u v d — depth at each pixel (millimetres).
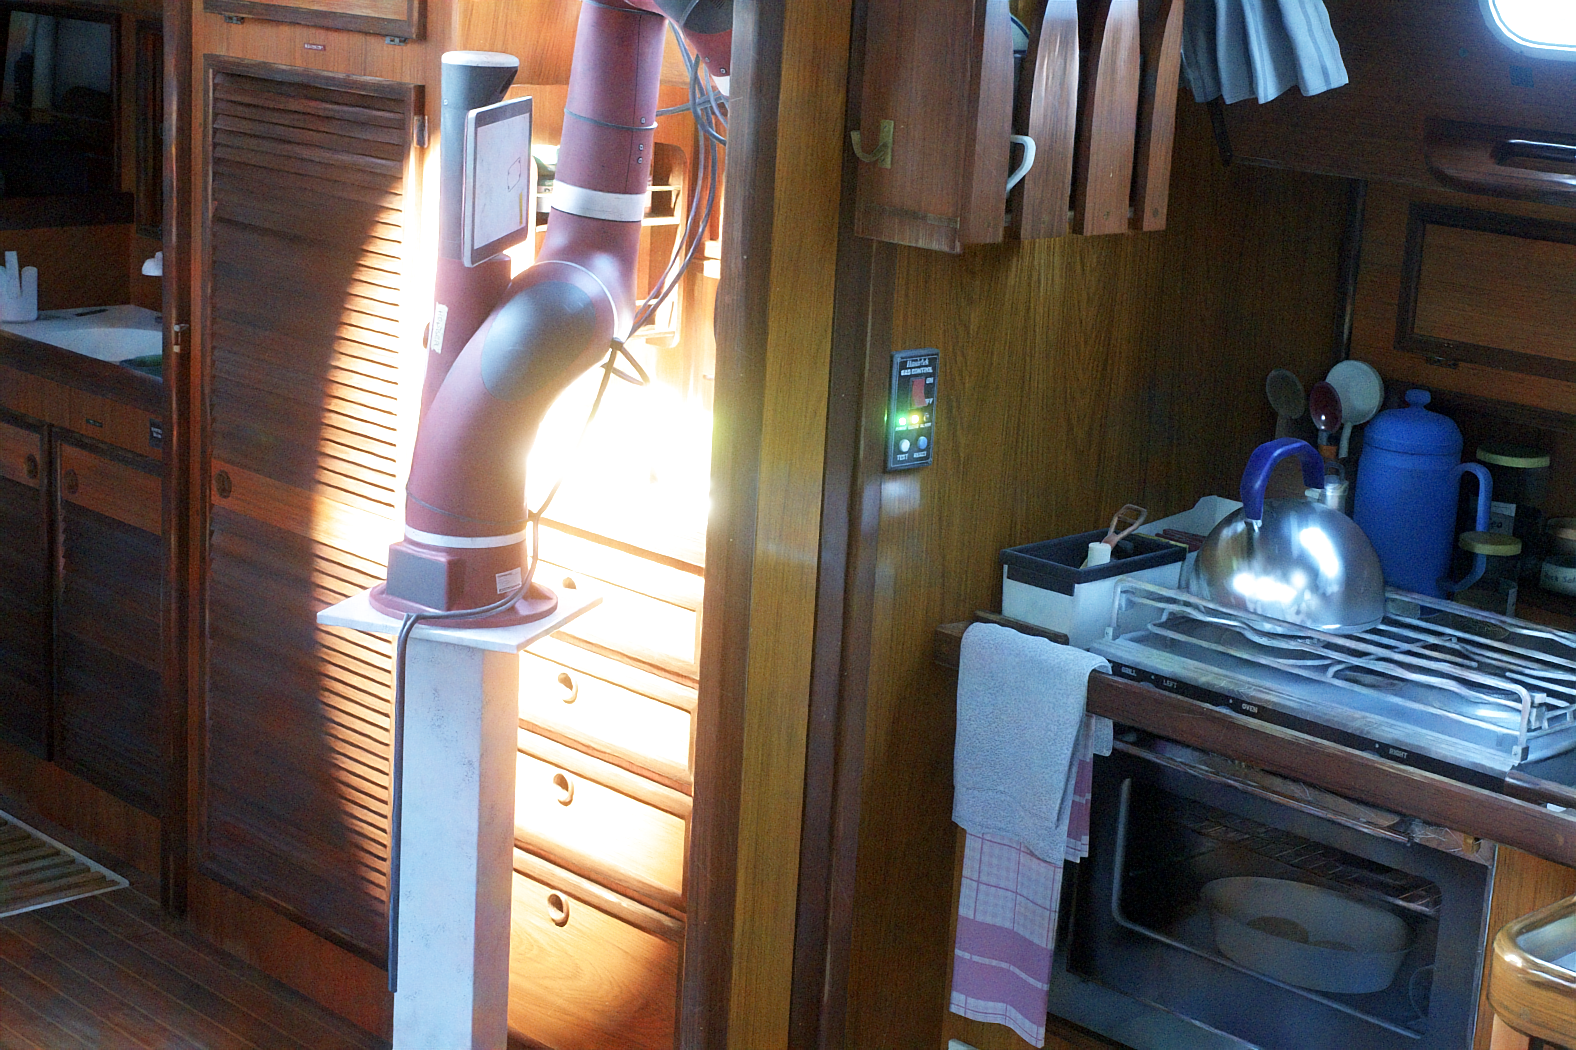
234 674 4120
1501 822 2403
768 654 2689
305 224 3849
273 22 3858
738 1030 2774
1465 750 2530
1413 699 2723
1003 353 2867
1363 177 2953
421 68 3624
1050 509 2979
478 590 2925
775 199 2566
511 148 2912
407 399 3709
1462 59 2757
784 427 2638
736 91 2534
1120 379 3021
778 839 2757
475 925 3021
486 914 3046
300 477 3936
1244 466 3228
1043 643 2773
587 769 3487
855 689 2781
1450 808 2439
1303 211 3206
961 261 2788
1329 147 2964
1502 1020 2054
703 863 2704
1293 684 2752
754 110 2525
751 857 2733
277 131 3866
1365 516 3157
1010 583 2912
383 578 3821
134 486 4417
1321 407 3240
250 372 3999
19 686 4785
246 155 3931
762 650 2682
